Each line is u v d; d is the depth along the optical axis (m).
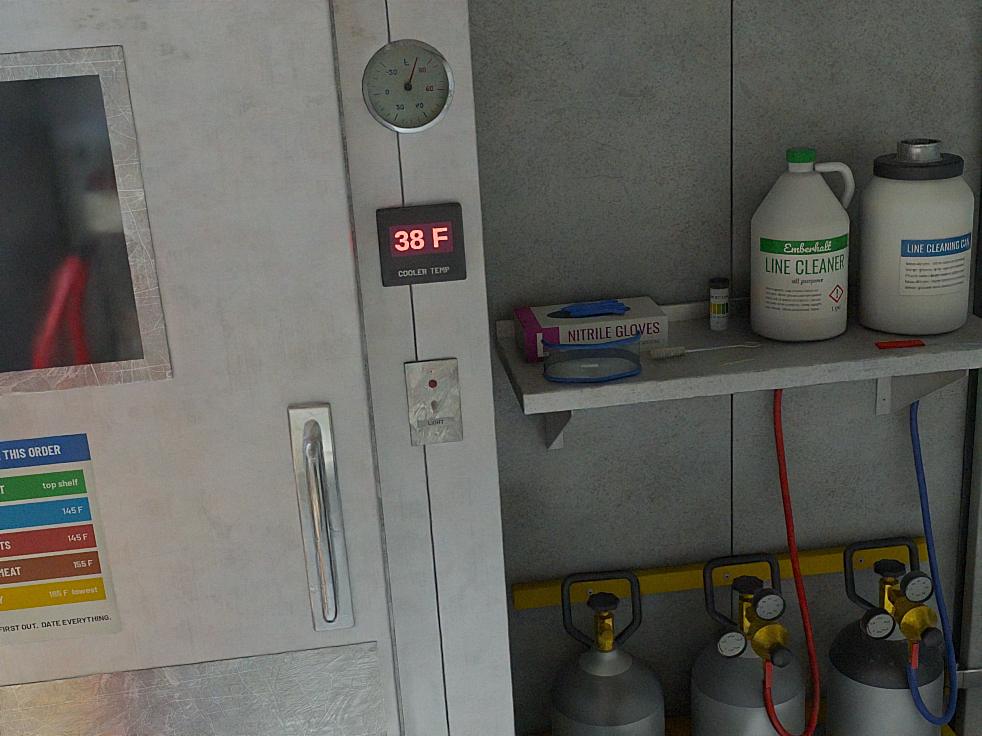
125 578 1.600
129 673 1.640
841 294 1.998
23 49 1.387
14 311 1.470
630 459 2.247
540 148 2.052
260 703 1.678
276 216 1.479
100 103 1.408
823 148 2.110
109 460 1.548
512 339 2.123
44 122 1.408
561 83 2.023
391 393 1.667
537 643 2.342
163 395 1.530
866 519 2.344
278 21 1.411
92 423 1.531
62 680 1.632
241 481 1.578
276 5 1.405
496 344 2.148
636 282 2.144
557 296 2.135
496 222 2.081
